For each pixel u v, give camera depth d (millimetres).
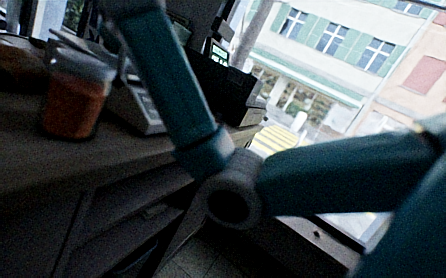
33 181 223
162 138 462
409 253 121
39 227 284
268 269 1548
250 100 871
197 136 279
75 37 493
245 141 1151
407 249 123
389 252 131
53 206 284
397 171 205
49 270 349
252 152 330
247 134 994
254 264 1529
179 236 1064
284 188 256
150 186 614
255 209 276
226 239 1627
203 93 889
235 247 1595
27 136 278
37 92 393
